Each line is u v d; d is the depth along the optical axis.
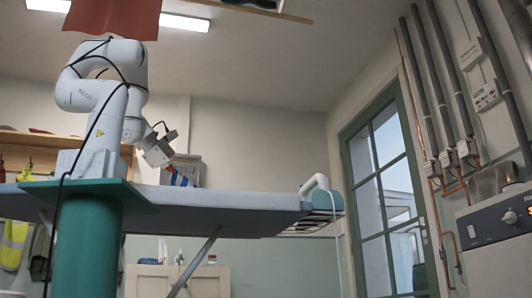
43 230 2.440
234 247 2.972
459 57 2.006
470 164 1.831
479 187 1.755
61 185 0.629
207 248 1.151
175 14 2.442
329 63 3.029
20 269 2.414
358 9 2.487
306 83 3.277
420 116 2.373
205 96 3.393
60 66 2.862
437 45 2.259
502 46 1.774
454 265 1.955
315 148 3.594
